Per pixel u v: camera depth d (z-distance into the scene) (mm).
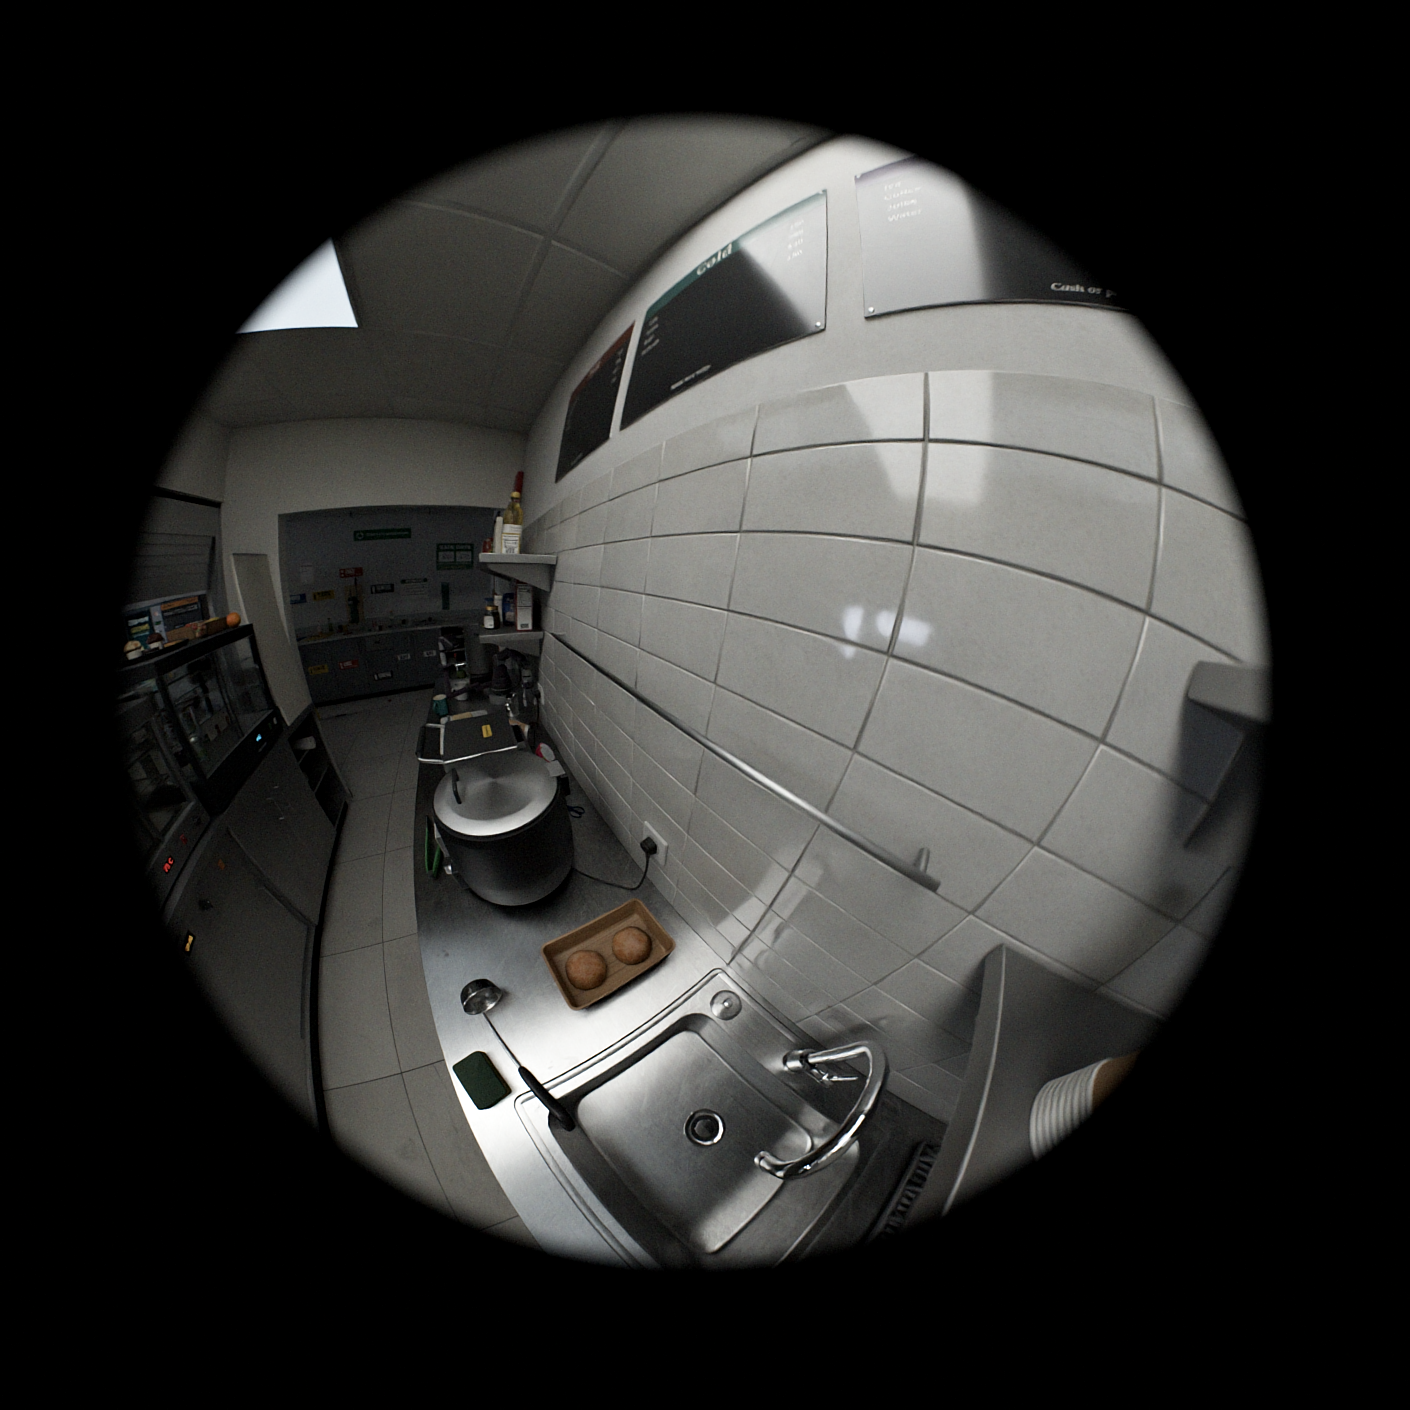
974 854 167
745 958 431
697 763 447
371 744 1871
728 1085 288
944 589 175
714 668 389
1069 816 104
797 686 299
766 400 248
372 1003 378
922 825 208
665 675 475
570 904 566
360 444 669
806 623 279
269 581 539
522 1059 219
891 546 200
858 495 209
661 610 458
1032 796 132
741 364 253
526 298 346
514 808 479
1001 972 102
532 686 1266
